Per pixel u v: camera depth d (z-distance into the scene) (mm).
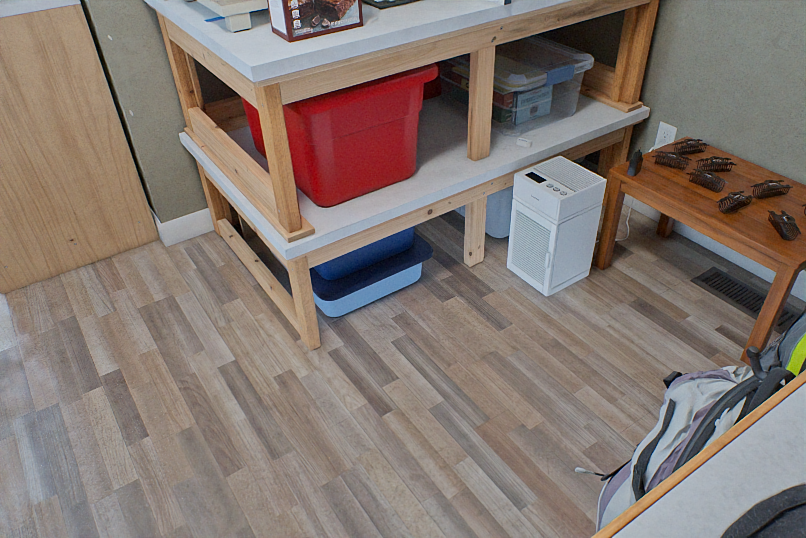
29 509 1524
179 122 2181
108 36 1923
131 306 2110
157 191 2261
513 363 1852
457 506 1495
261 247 2356
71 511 1516
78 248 2253
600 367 1829
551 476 1551
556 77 1987
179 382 1834
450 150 2028
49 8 1844
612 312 2013
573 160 2257
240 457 1623
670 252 2253
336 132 1634
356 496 1524
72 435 1695
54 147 2040
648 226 2385
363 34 1469
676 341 1902
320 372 1848
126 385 1831
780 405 468
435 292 2118
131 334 2002
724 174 1920
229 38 1477
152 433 1692
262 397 1779
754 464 429
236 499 1528
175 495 1542
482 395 1760
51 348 1963
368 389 1791
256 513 1497
